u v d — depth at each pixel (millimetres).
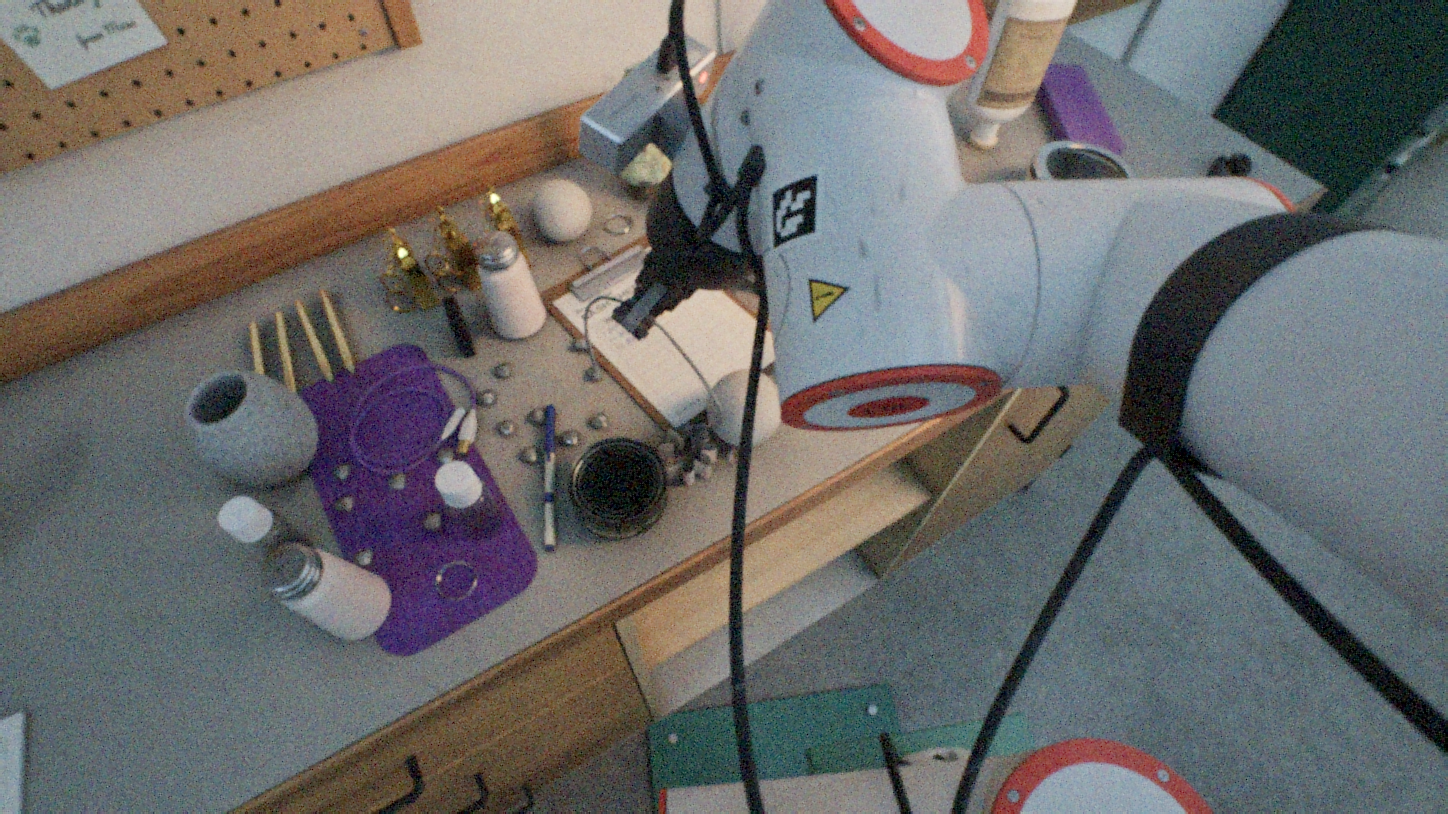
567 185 707
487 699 592
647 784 1256
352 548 555
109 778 459
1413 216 2131
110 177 583
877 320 203
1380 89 1480
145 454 607
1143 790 283
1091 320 211
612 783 1257
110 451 609
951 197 216
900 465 1052
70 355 668
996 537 1520
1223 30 1486
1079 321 213
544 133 780
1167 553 1493
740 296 704
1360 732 1277
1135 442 1653
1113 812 278
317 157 674
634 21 745
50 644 511
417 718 488
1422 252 134
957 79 224
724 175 294
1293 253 154
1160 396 182
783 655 1385
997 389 222
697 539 560
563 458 602
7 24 456
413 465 592
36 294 621
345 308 701
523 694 638
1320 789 1224
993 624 1413
